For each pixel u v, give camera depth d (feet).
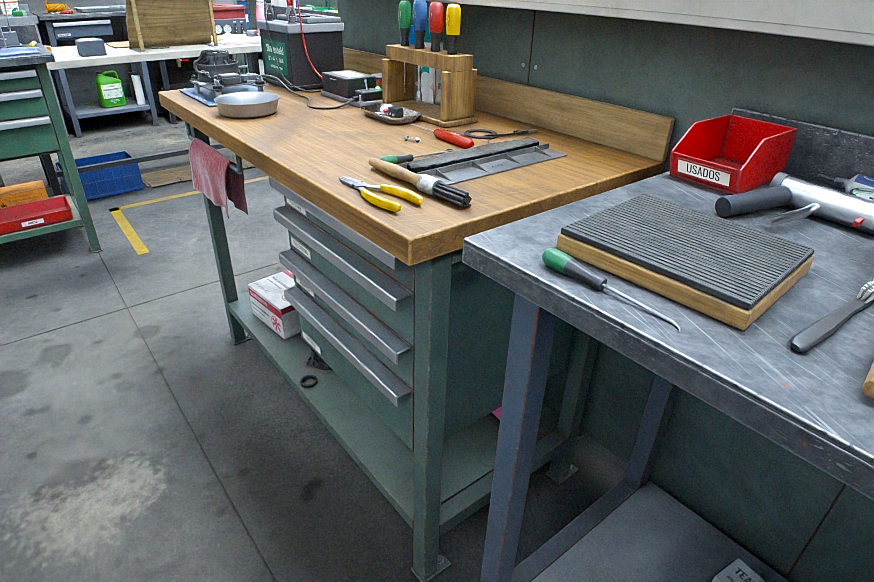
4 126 6.781
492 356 3.425
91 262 7.938
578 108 3.636
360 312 3.212
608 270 1.745
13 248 8.290
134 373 5.781
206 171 4.387
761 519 3.514
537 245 1.919
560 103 3.740
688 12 2.629
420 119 4.039
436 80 4.452
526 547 4.120
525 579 3.321
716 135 2.764
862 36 2.116
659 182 2.547
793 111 2.678
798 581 3.421
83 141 13.540
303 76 4.918
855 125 2.486
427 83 4.460
